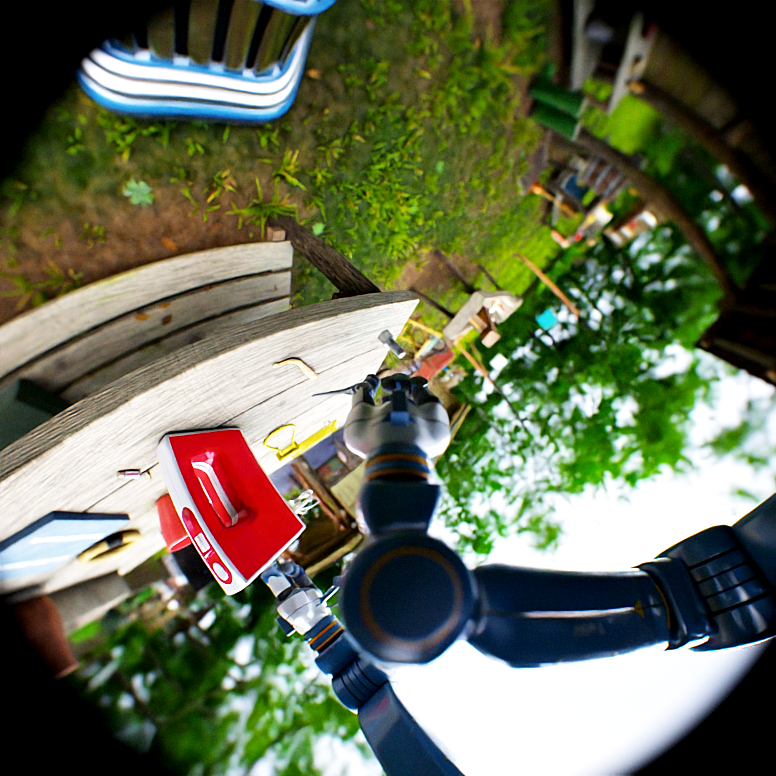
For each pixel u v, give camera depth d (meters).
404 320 0.401
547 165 0.844
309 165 0.363
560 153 0.709
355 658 0.097
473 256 1.883
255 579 9.534
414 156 0.512
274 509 0.190
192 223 0.267
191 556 0.205
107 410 0.054
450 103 0.284
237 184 0.276
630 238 1.045
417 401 0.202
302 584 0.195
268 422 0.315
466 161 0.632
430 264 1.516
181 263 0.231
